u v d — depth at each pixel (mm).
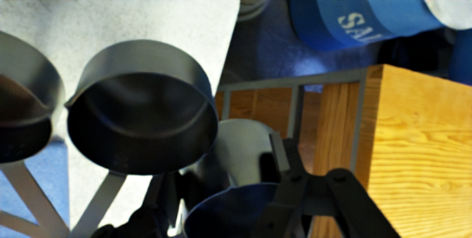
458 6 921
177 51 137
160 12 418
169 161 168
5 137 149
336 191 112
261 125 189
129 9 400
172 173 169
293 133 697
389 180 487
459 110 562
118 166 156
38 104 151
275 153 146
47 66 130
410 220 519
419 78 502
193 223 192
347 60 1727
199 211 205
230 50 1398
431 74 1336
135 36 406
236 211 220
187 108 174
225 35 464
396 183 495
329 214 124
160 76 154
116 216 412
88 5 379
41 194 153
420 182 524
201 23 446
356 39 1308
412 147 507
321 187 123
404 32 1138
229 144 169
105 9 387
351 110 563
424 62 1905
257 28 1453
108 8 389
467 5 942
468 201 600
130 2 400
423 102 511
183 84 161
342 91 590
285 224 100
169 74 118
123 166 158
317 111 1054
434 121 529
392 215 497
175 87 161
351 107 564
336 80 576
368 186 468
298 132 703
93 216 168
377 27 1151
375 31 1184
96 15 383
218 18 457
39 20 357
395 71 474
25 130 154
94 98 155
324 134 627
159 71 117
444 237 571
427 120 520
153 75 153
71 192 385
